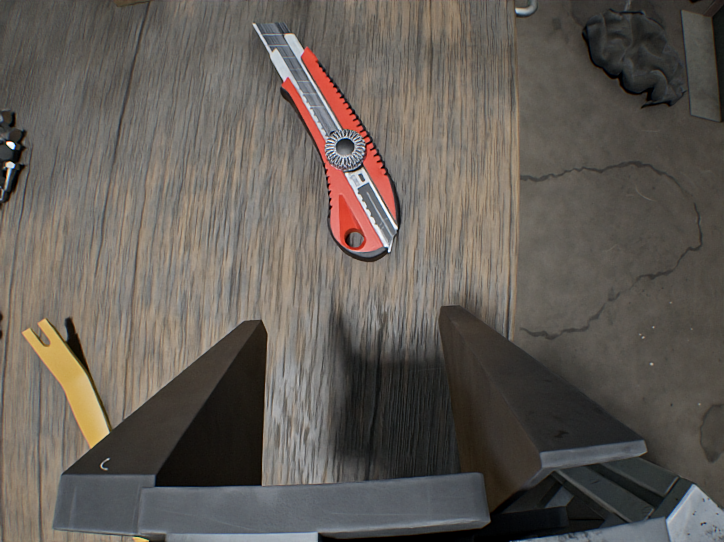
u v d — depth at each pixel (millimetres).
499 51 272
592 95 1063
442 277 268
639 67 1021
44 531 275
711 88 1043
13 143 276
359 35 277
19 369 280
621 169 1052
